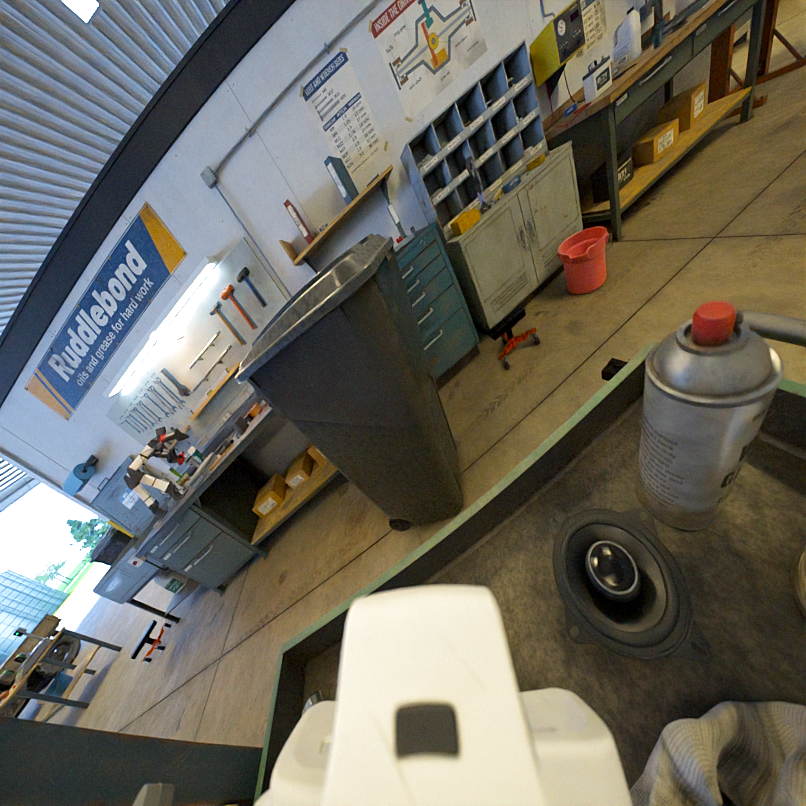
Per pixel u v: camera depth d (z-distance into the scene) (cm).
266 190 162.1
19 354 154.6
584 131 151.0
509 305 185.5
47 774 14.4
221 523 179.9
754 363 10.8
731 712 11.6
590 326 136.7
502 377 161.0
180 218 154.7
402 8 138.9
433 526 123.5
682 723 11.9
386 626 7.6
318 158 162.3
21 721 14.5
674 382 13.6
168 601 287.5
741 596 14.8
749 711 11.5
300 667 32.9
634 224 167.1
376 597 8.5
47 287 145.4
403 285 100.9
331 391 73.6
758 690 12.2
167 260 161.6
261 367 68.5
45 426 179.8
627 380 26.2
